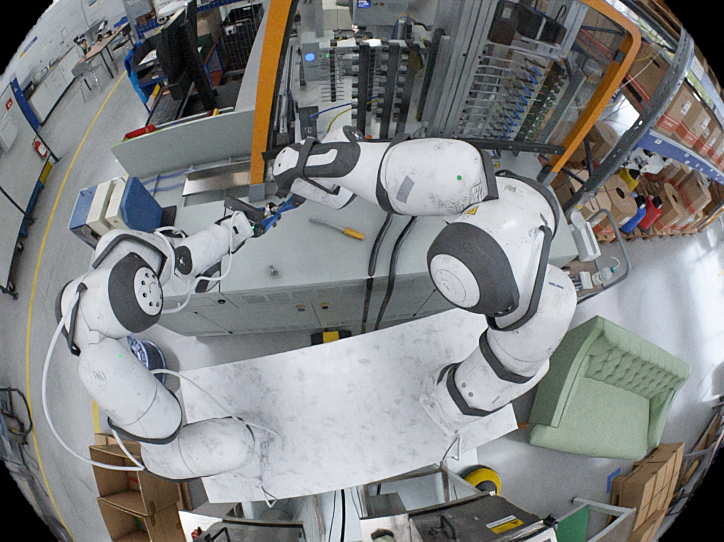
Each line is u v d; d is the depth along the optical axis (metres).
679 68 0.498
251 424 0.700
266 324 1.685
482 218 0.312
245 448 0.461
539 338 0.332
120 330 0.333
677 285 2.182
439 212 0.381
